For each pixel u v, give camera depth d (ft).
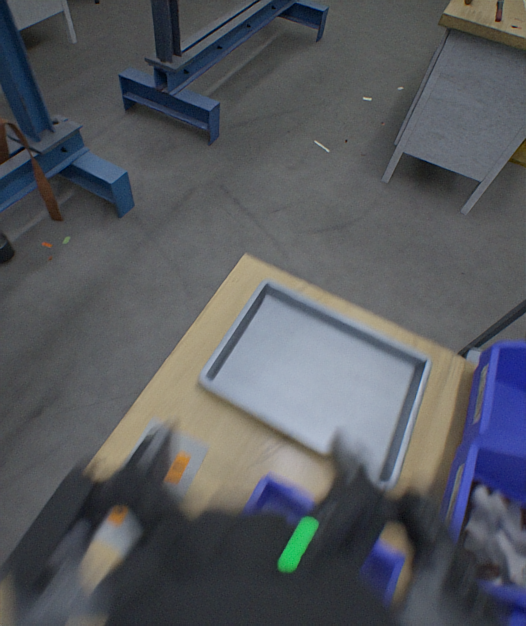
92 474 0.481
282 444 1.705
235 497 1.575
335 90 8.788
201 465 1.630
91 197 6.318
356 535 0.433
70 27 8.666
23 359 4.732
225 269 5.750
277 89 8.602
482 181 6.315
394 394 1.864
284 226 6.334
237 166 7.055
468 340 5.433
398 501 0.483
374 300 5.673
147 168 6.817
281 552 0.346
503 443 1.487
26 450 4.181
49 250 5.663
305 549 0.342
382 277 5.923
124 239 5.897
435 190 7.162
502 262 6.309
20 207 6.069
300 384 1.851
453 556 0.374
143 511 0.437
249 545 0.380
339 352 1.963
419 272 6.041
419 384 1.796
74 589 0.345
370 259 6.102
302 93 8.600
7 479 4.015
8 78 4.507
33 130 5.027
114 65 8.567
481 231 6.667
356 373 1.908
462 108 5.708
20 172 5.139
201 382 1.711
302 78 8.953
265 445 1.697
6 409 4.395
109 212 6.172
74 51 8.743
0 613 0.326
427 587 0.366
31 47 8.679
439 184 7.267
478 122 5.740
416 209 6.833
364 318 2.104
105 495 0.485
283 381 1.852
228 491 1.585
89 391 4.588
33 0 7.712
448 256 6.280
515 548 1.494
